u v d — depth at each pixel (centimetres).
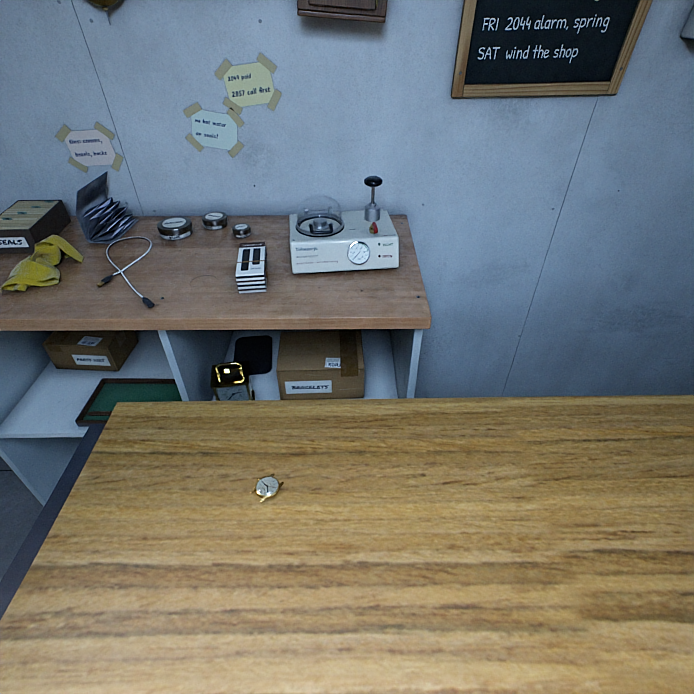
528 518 66.7
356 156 120.2
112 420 81.6
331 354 126.2
